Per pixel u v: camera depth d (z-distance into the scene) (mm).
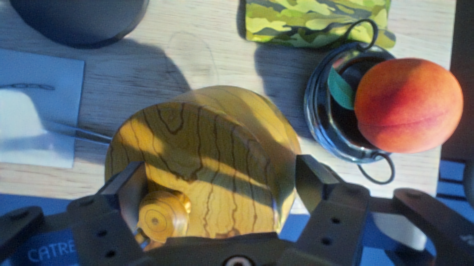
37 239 76
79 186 230
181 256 60
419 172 289
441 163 1355
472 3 558
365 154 226
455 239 61
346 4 260
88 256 53
